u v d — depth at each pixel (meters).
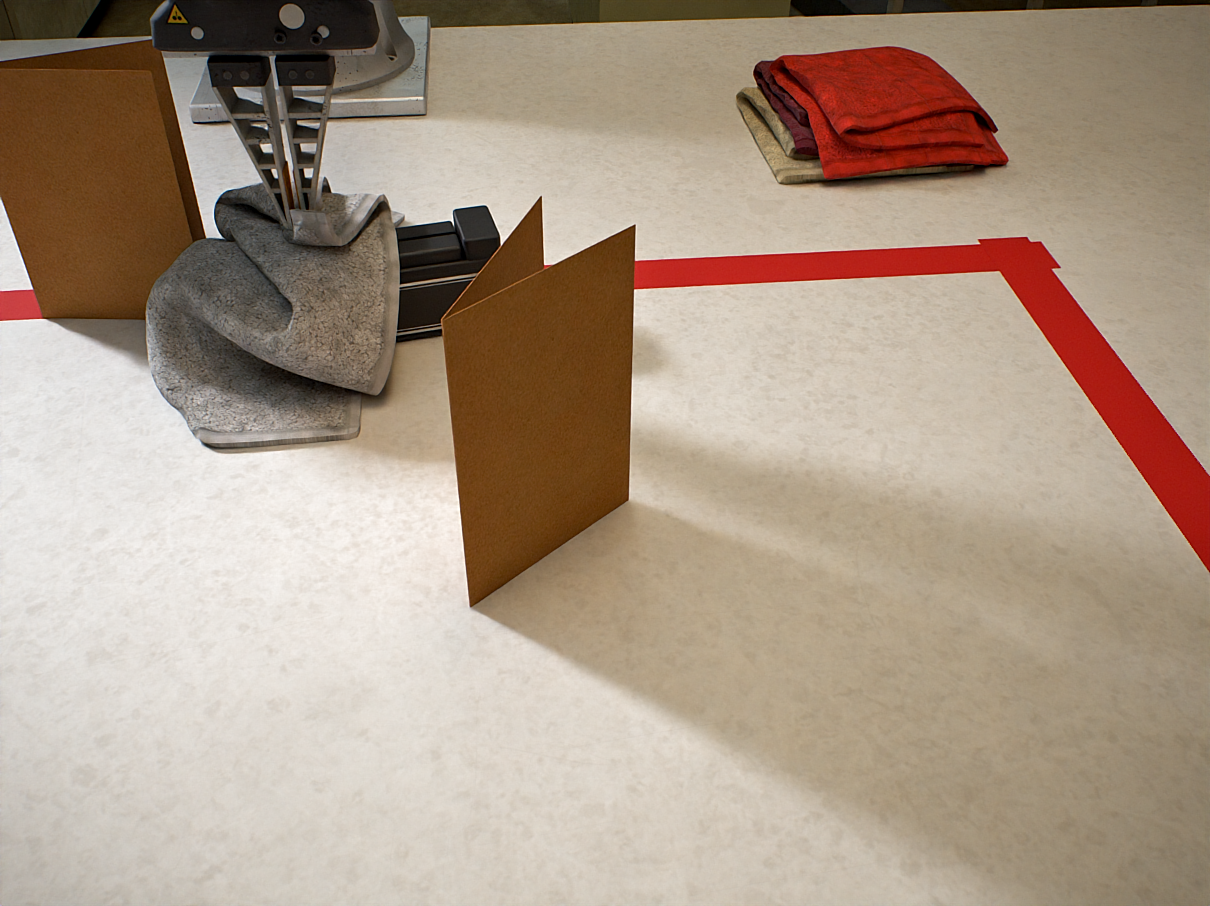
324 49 0.569
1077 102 0.951
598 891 0.421
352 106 0.915
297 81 0.579
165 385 0.622
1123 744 0.471
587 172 0.852
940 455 0.609
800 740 0.472
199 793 0.452
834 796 0.452
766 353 0.678
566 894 0.420
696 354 0.677
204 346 0.645
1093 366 0.669
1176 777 0.459
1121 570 0.546
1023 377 0.662
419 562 0.548
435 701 0.486
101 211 0.656
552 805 0.448
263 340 0.605
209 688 0.491
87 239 0.668
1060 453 0.610
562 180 0.843
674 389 0.652
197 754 0.465
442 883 0.423
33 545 0.555
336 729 0.475
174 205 0.653
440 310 0.679
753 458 0.606
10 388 0.650
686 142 0.891
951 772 0.460
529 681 0.494
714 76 0.988
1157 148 0.887
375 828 0.440
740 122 0.919
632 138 0.896
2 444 0.612
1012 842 0.437
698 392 0.650
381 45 0.947
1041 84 0.978
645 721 0.479
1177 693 0.491
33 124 0.624
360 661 0.502
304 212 0.616
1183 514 0.575
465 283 0.672
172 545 0.556
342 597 0.530
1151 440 0.618
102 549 0.553
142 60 0.642
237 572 0.542
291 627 0.517
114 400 0.642
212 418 0.615
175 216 0.657
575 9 3.173
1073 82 0.982
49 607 0.525
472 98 0.952
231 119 0.591
